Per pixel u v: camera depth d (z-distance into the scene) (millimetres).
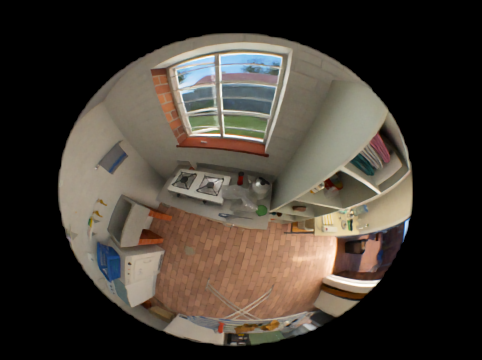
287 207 807
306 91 176
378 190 147
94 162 287
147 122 448
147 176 1194
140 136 597
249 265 1122
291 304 551
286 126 393
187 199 768
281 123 387
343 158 169
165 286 744
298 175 460
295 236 1346
